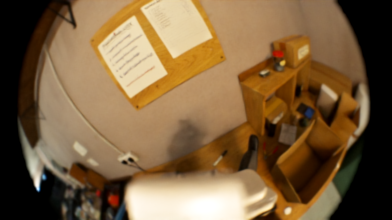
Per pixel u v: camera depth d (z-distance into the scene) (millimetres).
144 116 510
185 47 384
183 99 515
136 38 314
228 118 657
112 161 647
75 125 398
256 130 602
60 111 301
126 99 440
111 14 222
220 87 528
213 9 320
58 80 214
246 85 467
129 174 796
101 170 705
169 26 324
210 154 651
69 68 242
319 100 336
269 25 383
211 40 389
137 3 232
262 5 309
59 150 415
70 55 214
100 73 339
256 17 354
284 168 325
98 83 356
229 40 410
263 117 457
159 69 405
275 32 410
